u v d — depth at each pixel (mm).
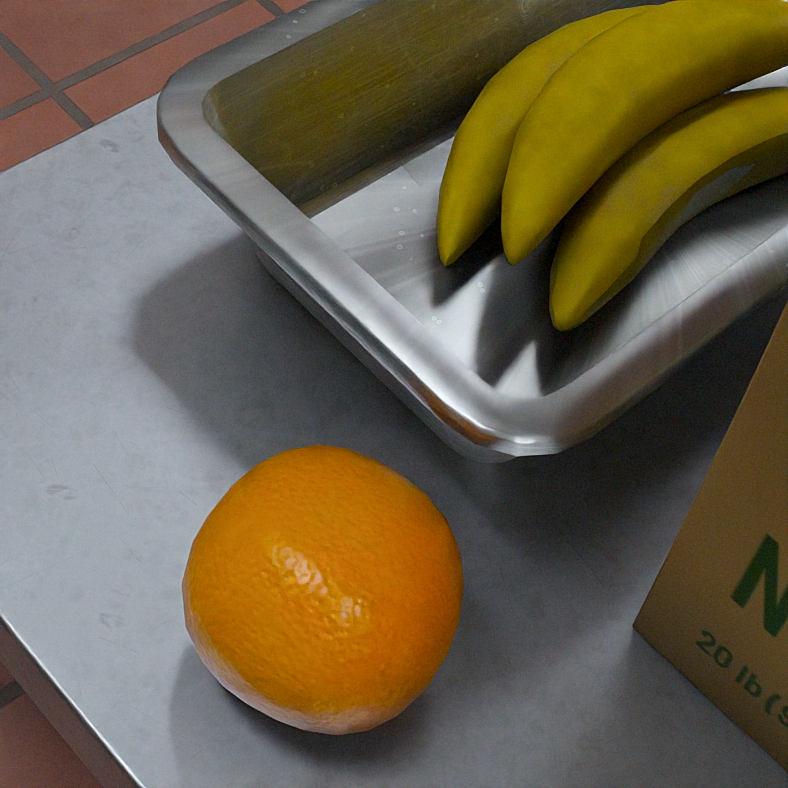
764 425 394
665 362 464
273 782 442
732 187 581
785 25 581
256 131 546
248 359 537
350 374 536
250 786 441
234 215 495
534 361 543
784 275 489
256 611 414
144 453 510
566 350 546
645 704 465
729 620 441
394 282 560
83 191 579
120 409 521
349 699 414
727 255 579
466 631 477
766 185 604
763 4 583
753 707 450
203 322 546
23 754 712
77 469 505
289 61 542
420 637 417
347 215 579
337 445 518
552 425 448
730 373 547
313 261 480
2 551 484
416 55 581
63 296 548
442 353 461
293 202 573
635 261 540
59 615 471
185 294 553
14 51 1004
